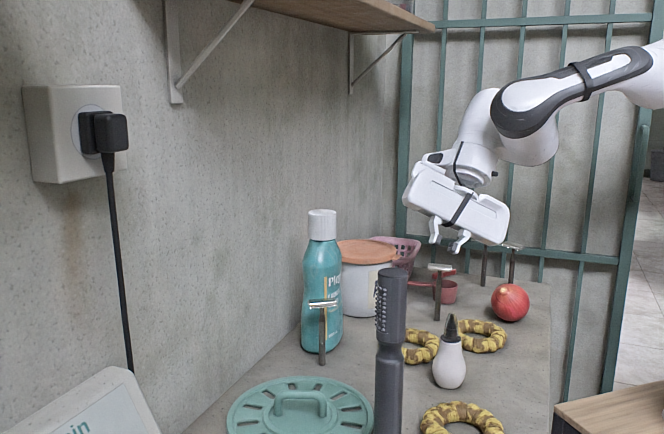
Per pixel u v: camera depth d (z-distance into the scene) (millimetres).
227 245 798
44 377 516
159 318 667
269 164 896
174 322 696
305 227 1056
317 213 894
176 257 688
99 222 562
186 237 703
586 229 1319
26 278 488
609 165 1305
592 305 1391
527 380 836
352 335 983
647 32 1218
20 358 490
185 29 663
